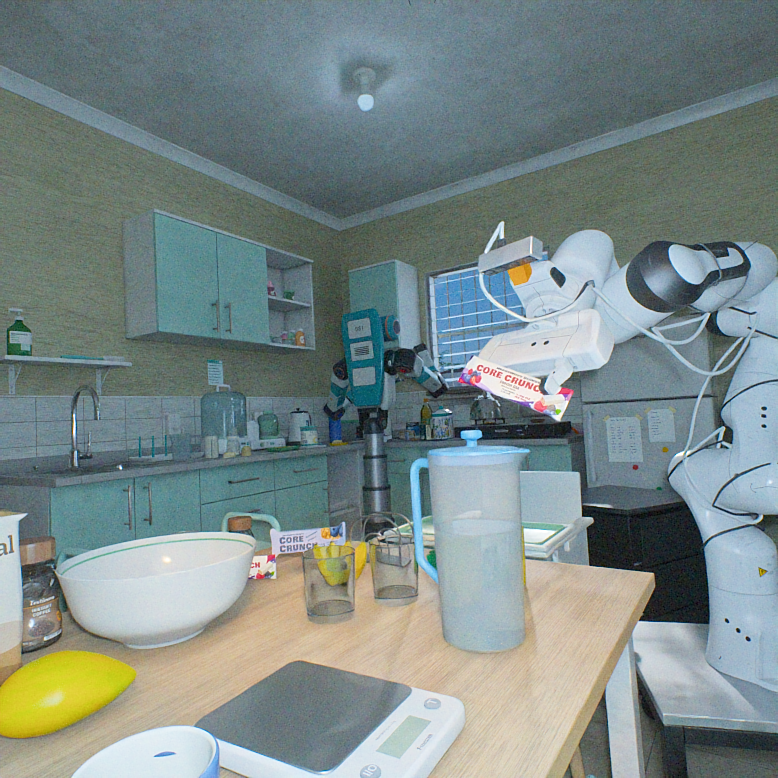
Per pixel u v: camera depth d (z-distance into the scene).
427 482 3.157
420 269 3.857
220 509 2.460
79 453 2.379
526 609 0.778
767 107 2.752
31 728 0.501
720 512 0.991
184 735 0.346
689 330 2.392
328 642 0.699
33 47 2.212
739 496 0.931
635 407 2.507
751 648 0.927
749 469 0.915
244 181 3.428
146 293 2.633
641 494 2.128
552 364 0.717
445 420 3.192
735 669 0.943
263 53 2.297
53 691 0.513
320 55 2.326
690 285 0.718
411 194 3.801
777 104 2.730
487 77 2.537
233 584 0.730
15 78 2.370
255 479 2.589
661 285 0.719
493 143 3.151
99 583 0.647
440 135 3.029
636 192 3.077
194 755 0.342
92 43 2.200
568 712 0.512
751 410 0.980
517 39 2.295
